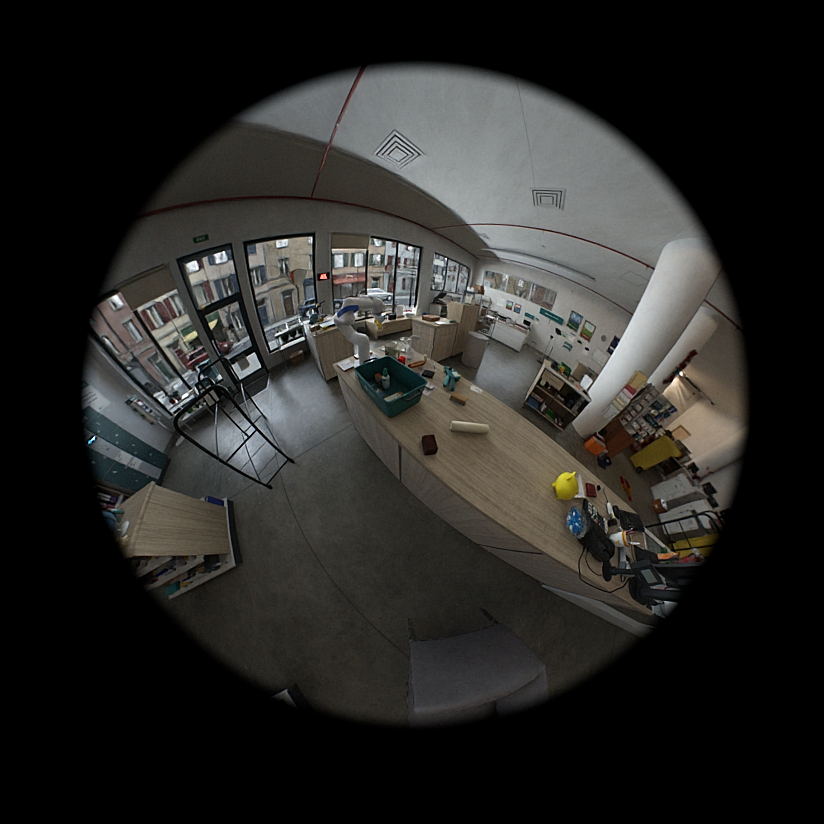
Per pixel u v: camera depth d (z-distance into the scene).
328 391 2.180
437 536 0.892
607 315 1.897
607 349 2.446
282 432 1.454
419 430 0.697
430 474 0.609
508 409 0.853
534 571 0.297
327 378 2.226
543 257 2.167
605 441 1.263
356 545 0.740
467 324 2.973
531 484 0.467
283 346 2.405
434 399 0.866
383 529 0.914
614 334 1.926
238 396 1.705
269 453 1.167
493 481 0.506
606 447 1.159
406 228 2.475
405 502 1.150
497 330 4.818
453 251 4.144
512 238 2.022
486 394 0.947
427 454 0.593
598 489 0.303
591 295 2.122
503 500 0.432
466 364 3.124
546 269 2.866
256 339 1.801
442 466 0.565
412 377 0.830
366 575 0.525
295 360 2.730
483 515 0.417
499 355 4.002
